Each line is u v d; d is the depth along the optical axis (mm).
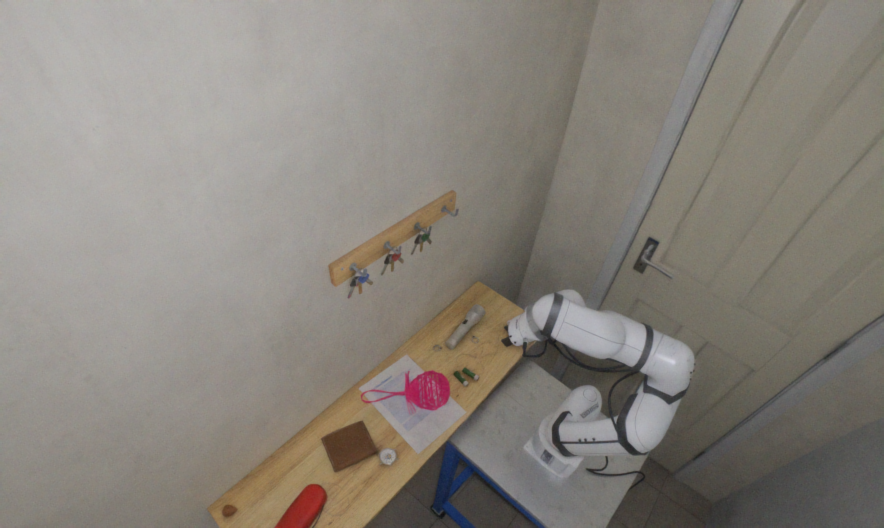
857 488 994
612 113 1176
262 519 808
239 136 476
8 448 426
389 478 902
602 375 1802
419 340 1186
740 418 1398
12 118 300
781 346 1165
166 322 523
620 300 1524
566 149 1349
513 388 1180
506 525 1617
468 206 1055
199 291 545
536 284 1782
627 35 1023
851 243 913
